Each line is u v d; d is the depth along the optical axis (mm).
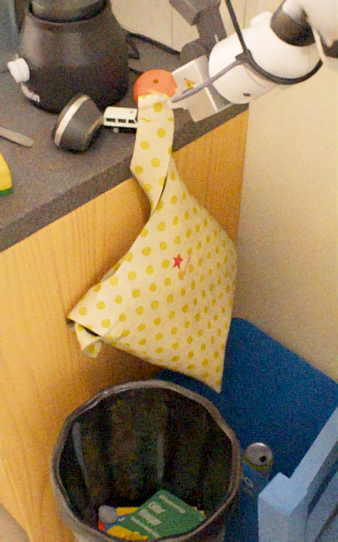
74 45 971
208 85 732
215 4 785
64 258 983
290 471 1556
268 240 1258
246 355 1460
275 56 704
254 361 1449
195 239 1069
